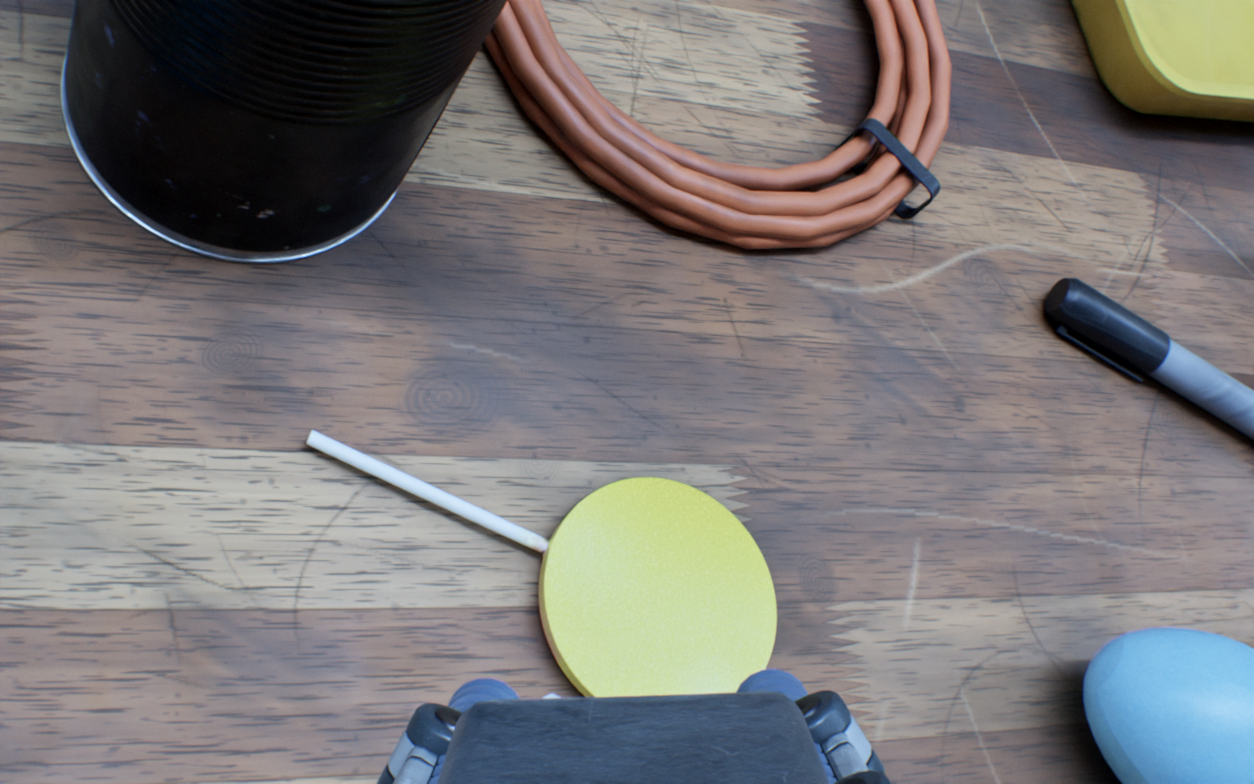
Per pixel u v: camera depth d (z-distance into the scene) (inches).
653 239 17.73
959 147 20.59
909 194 19.82
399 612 14.67
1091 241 21.03
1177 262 21.69
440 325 16.08
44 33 15.39
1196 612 19.20
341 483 14.92
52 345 14.19
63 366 14.16
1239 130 23.67
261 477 14.59
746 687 11.38
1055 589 18.31
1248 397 20.29
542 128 17.45
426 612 14.78
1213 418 20.75
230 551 14.18
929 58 20.28
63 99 15.10
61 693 13.02
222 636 13.84
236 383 14.85
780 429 17.46
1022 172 20.96
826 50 20.21
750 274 18.15
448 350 16.01
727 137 18.84
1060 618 18.17
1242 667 16.25
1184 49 23.70
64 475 13.77
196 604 13.85
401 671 14.44
